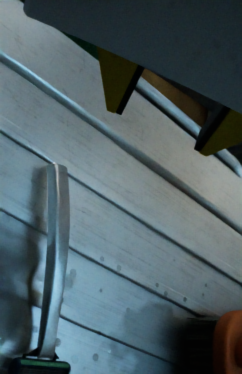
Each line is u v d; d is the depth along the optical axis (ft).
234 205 1.734
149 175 1.510
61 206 1.207
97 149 1.397
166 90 6.169
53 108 1.321
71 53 1.367
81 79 1.377
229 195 1.724
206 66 0.400
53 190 1.219
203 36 0.380
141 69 0.540
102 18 0.396
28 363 1.108
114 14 0.390
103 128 1.409
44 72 1.300
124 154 1.458
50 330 1.146
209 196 1.653
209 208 1.658
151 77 6.031
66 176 1.249
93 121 1.390
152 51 0.406
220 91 0.415
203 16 0.367
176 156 1.577
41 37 1.309
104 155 1.410
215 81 0.409
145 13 0.381
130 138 1.462
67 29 0.414
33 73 1.279
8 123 1.216
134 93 1.499
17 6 1.272
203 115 6.564
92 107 1.388
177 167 1.573
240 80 0.400
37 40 1.299
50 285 1.157
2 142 1.210
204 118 6.568
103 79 0.562
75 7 0.395
